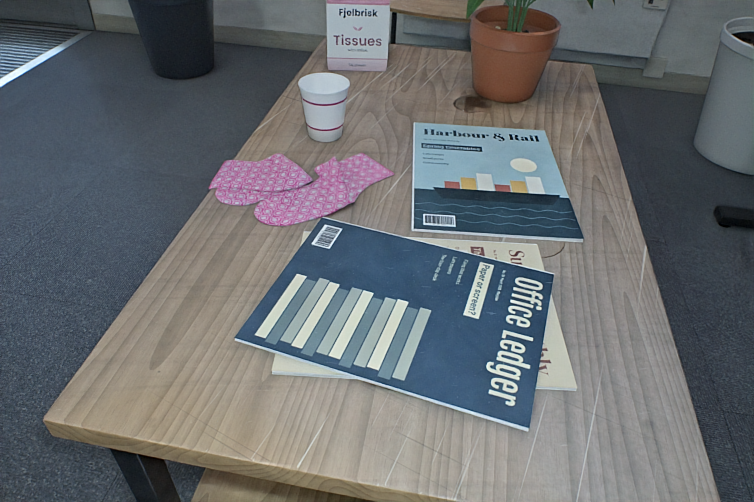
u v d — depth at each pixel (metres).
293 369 0.511
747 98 1.527
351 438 0.465
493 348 0.534
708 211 1.500
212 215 0.693
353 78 1.028
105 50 2.204
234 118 1.801
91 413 0.473
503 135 0.873
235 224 0.681
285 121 0.890
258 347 0.528
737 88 1.540
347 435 0.467
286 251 0.646
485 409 0.480
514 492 0.435
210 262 0.626
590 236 0.690
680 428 0.484
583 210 0.732
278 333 0.538
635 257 0.662
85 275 1.218
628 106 1.988
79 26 2.371
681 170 1.660
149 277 0.604
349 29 1.004
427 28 2.060
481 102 0.969
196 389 0.496
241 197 0.721
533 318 0.566
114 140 1.667
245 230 0.673
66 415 0.471
